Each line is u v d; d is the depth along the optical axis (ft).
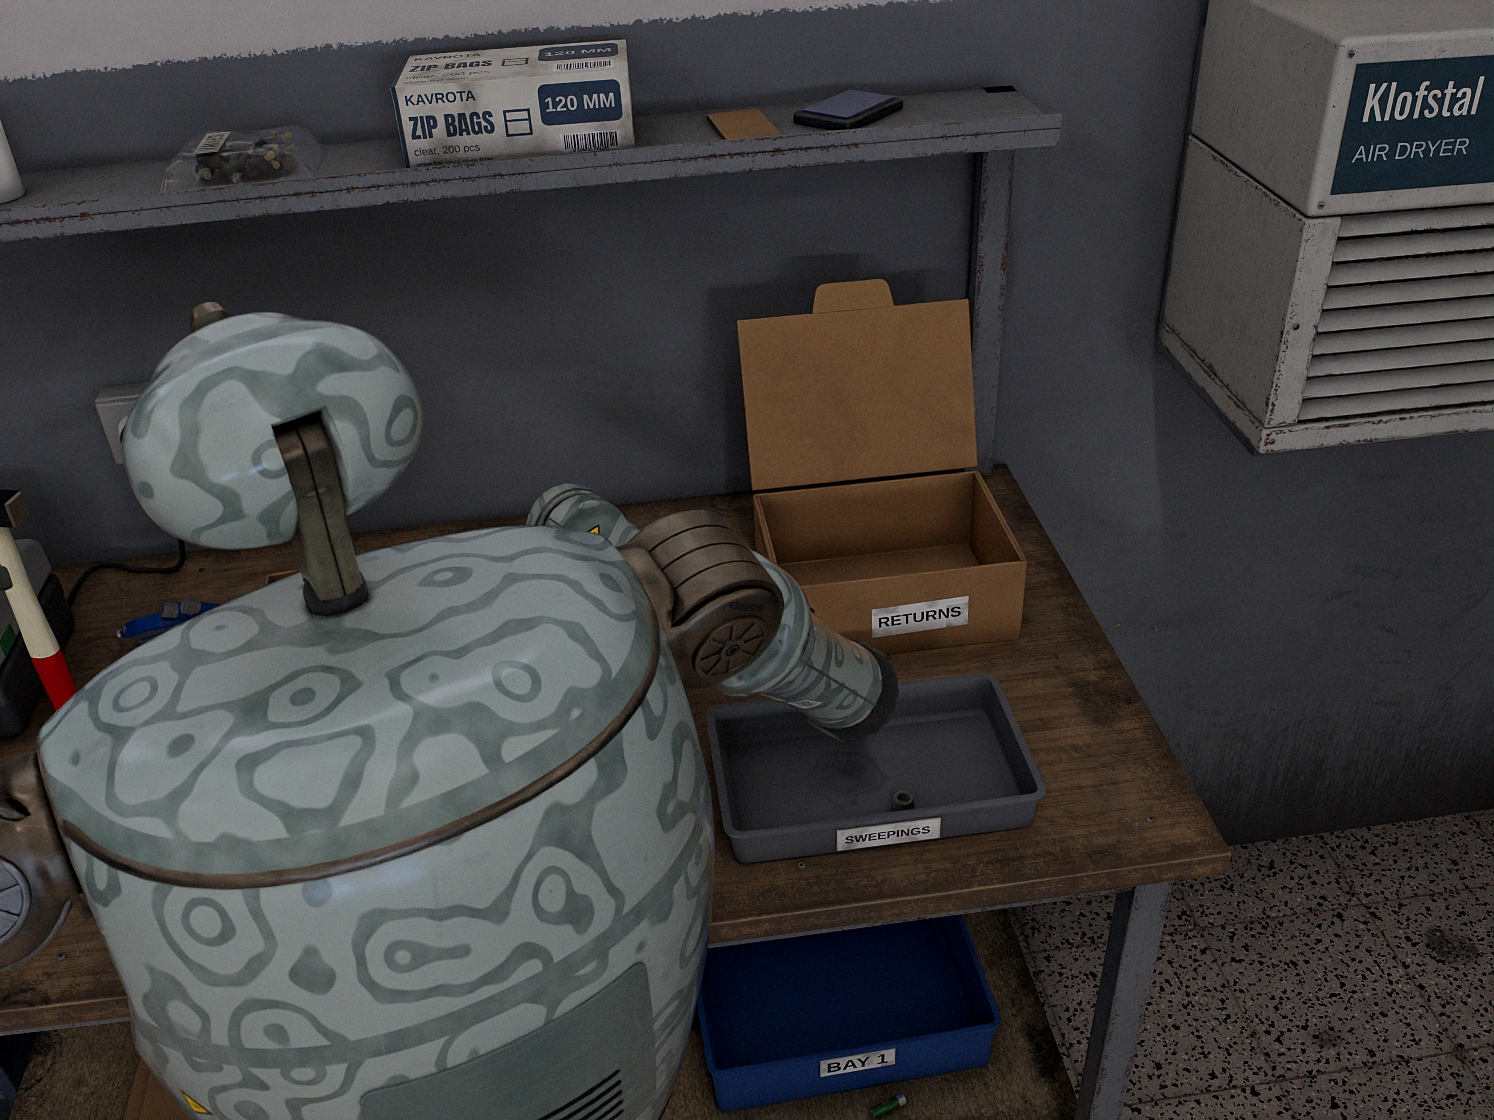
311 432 2.365
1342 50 4.040
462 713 2.283
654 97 4.917
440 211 5.059
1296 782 7.564
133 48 4.583
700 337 5.500
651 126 4.767
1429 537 6.634
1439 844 7.731
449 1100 2.402
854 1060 5.544
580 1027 2.488
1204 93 4.973
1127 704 4.611
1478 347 4.767
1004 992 6.088
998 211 5.191
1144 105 5.168
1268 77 4.486
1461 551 6.716
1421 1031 6.702
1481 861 7.606
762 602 2.970
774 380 5.118
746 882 4.028
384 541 5.700
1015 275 5.519
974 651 4.894
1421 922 7.271
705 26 4.794
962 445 5.246
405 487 5.727
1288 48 4.333
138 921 2.225
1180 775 4.313
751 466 5.180
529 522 3.851
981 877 3.999
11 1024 3.777
